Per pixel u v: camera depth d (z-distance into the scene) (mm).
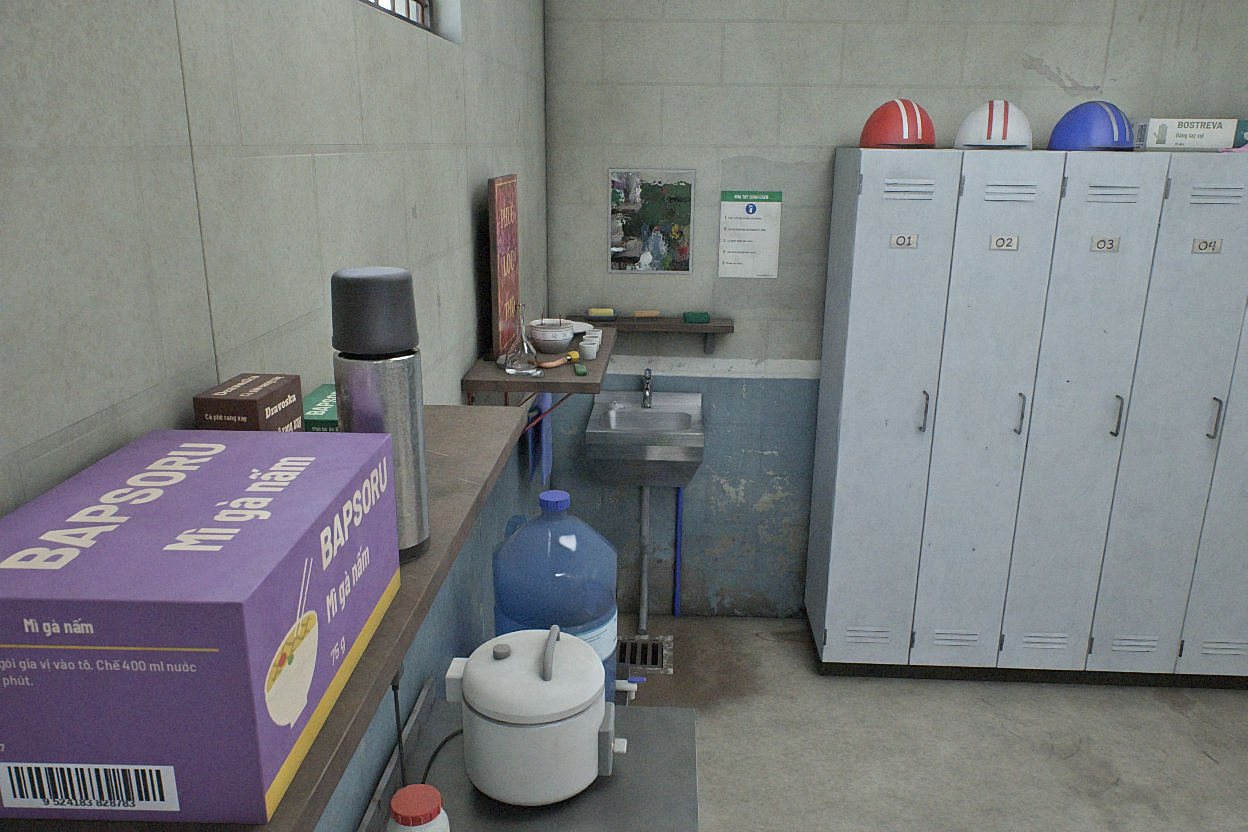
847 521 3124
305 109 1138
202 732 518
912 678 3331
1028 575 3149
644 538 3468
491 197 2062
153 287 813
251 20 988
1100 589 3152
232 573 528
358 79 1326
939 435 3027
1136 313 2890
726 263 3356
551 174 3298
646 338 3448
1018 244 2848
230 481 669
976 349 2943
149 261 806
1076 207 2810
